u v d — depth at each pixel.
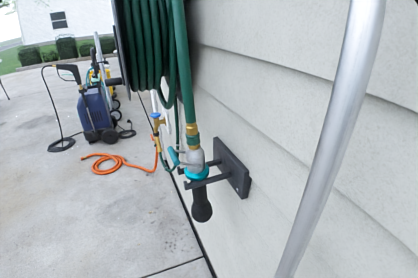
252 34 0.329
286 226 0.361
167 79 0.771
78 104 1.804
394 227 0.178
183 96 0.382
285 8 0.257
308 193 0.188
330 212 0.261
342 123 0.146
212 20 0.449
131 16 0.478
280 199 0.352
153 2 0.484
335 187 0.239
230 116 0.476
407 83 0.149
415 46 0.137
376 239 0.205
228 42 0.401
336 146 0.156
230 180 0.503
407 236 0.166
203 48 0.540
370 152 0.196
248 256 0.547
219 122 0.534
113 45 6.949
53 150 1.936
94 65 1.724
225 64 0.445
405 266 0.173
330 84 0.228
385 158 0.183
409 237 0.164
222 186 0.621
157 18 0.496
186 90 0.375
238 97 0.415
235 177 0.472
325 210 0.268
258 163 0.399
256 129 0.390
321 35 0.217
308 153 0.272
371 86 0.178
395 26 0.148
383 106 0.179
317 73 0.231
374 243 0.207
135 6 0.471
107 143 2.018
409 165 0.163
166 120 1.205
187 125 0.412
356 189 0.214
